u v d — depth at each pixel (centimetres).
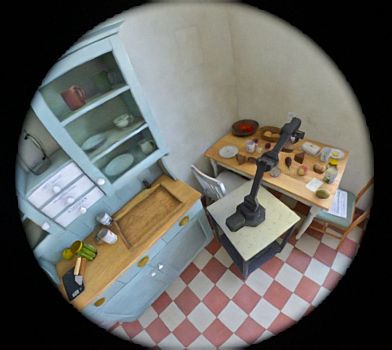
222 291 139.9
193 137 156.4
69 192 70.2
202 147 172.1
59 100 72.1
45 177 61.2
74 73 71.5
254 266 135.9
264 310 120.2
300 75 117.5
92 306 84.9
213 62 135.1
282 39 107.4
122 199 124.3
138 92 73.5
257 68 140.0
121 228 110.9
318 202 101.7
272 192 201.1
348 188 145.0
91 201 80.0
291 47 107.2
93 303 84.7
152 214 113.1
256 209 101.5
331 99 111.2
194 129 153.0
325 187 107.7
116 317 107.7
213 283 146.8
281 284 131.0
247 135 167.6
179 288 150.3
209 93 147.5
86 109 61.3
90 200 79.4
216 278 149.3
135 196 131.6
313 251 141.6
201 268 159.4
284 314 112.9
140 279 110.1
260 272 143.1
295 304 115.7
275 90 142.2
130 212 119.4
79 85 75.9
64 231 73.1
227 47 138.3
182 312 134.4
